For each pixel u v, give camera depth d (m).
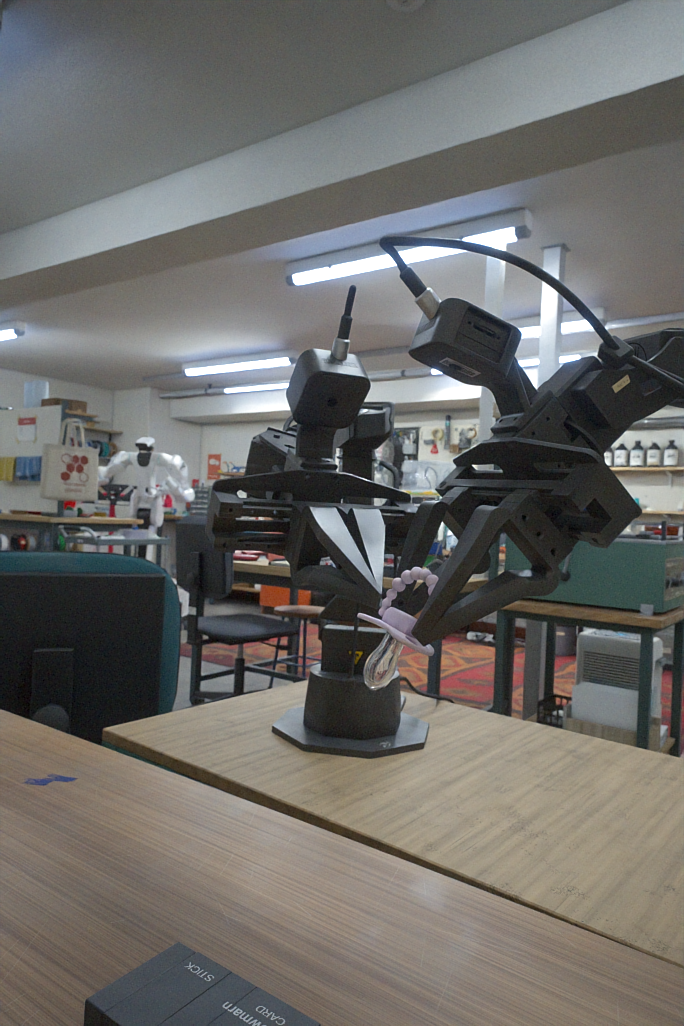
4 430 4.843
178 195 2.746
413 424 6.652
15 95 2.297
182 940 0.436
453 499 0.420
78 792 0.649
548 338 3.312
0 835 0.562
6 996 0.384
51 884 0.494
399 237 0.362
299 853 0.551
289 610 3.859
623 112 1.855
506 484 0.384
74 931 0.442
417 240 0.360
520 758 0.887
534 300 4.130
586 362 0.392
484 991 0.403
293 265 3.655
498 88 1.971
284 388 6.966
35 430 4.622
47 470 4.262
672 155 2.480
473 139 2.015
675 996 0.408
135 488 7.186
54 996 0.385
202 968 0.314
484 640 5.743
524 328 4.484
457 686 4.194
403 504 0.513
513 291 3.984
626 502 0.331
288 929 0.452
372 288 4.034
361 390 0.475
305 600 6.447
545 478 0.381
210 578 3.072
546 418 0.389
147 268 3.214
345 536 0.430
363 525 0.444
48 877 0.503
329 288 4.068
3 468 4.714
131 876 0.508
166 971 0.311
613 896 0.572
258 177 2.500
